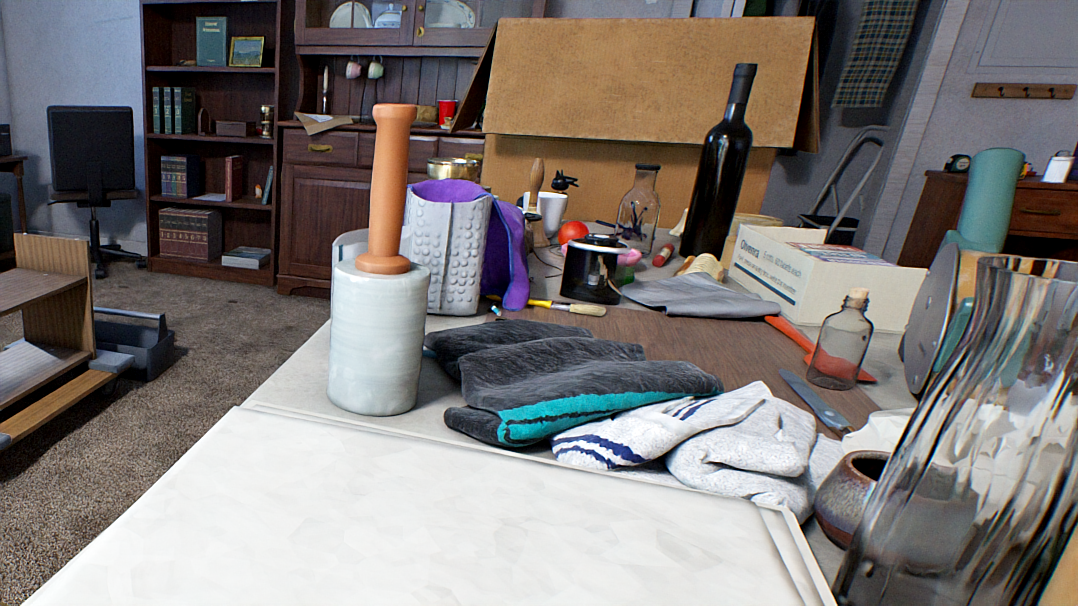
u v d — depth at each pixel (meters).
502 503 0.441
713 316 0.919
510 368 0.651
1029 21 2.641
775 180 3.691
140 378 2.573
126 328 2.767
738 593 0.365
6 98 4.374
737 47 1.444
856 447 0.515
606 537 0.409
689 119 1.472
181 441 2.155
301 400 0.662
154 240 4.028
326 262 3.514
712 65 1.459
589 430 0.534
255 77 3.770
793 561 0.391
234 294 3.655
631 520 0.426
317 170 3.375
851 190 3.587
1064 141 2.718
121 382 2.565
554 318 0.909
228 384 2.572
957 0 2.689
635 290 1.013
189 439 2.167
